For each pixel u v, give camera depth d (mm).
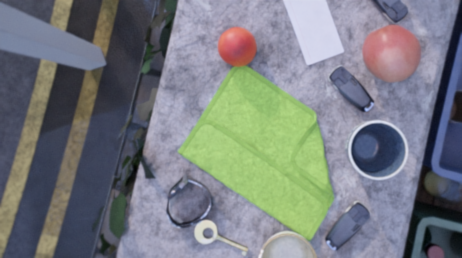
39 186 1601
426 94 655
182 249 649
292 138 650
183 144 647
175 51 658
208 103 655
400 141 580
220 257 649
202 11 660
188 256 649
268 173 646
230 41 606
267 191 646
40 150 1604
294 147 649
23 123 1607
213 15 659
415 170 654
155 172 652
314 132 644
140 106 708
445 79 792
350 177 651
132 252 648
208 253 649
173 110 655
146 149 658
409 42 581
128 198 1599
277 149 649
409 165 653
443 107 746
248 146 645
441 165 938
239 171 646
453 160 1077
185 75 657
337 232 636
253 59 655
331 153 652
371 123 570
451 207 1079
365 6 659
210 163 645
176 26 662
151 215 650
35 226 1597
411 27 658
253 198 644
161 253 649
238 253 649
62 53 1320
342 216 640
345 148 600
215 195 651
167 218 650
